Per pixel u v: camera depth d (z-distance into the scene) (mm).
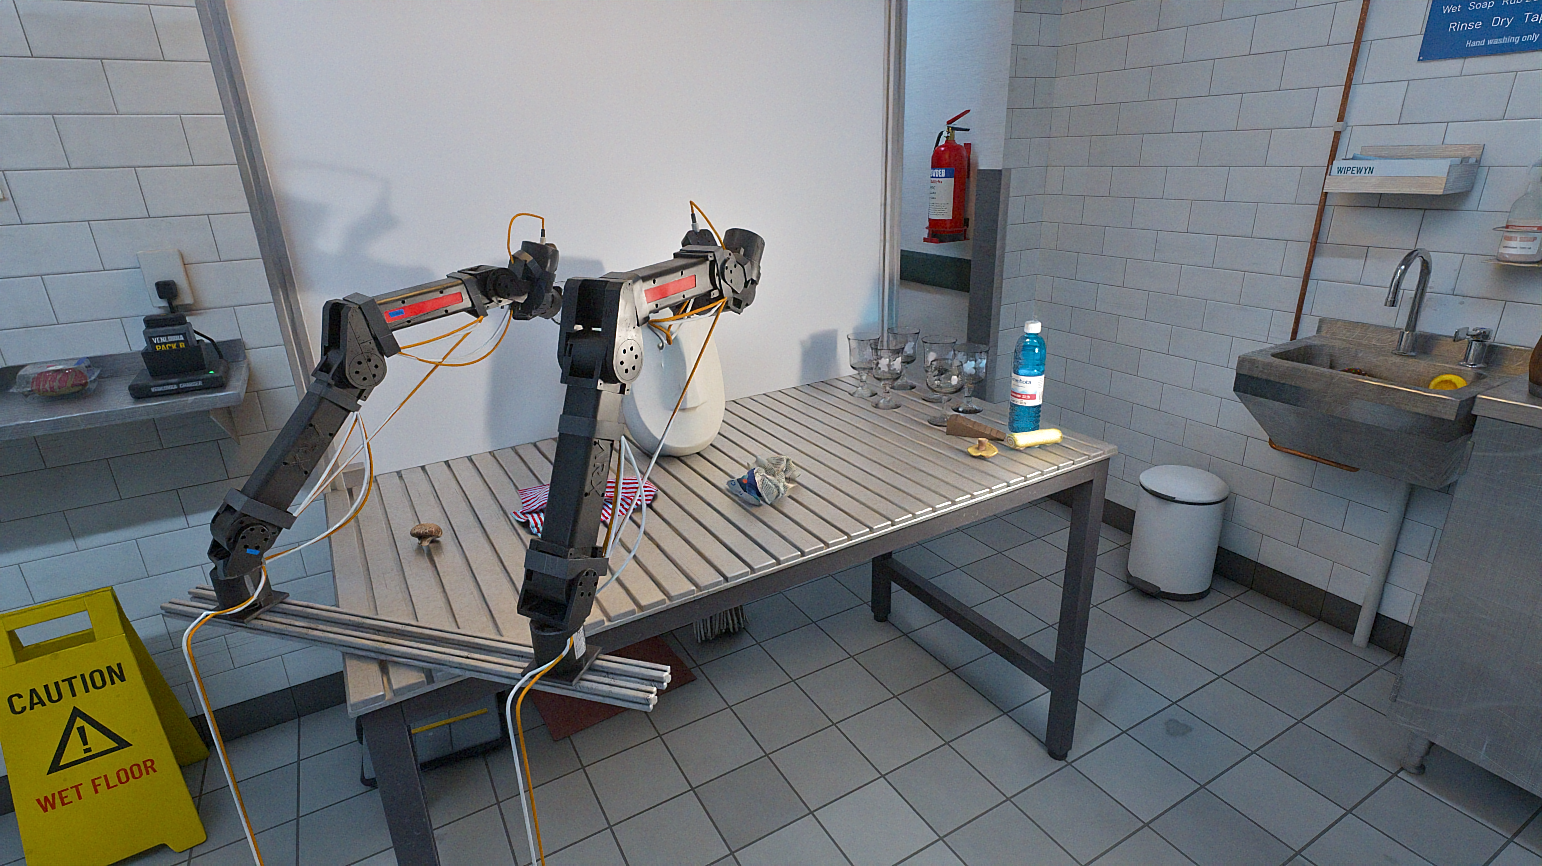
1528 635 1487
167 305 1633
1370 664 2122
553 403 1685
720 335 1853
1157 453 2679
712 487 1431
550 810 1736
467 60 1417
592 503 888
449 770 1859
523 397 1647
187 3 1547
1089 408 2890
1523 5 1692
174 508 1778
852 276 2007
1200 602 2421
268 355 1784
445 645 984
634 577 1138
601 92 1554
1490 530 1505
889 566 2258
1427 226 1912
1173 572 2406
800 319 1960
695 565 1165
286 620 1026
